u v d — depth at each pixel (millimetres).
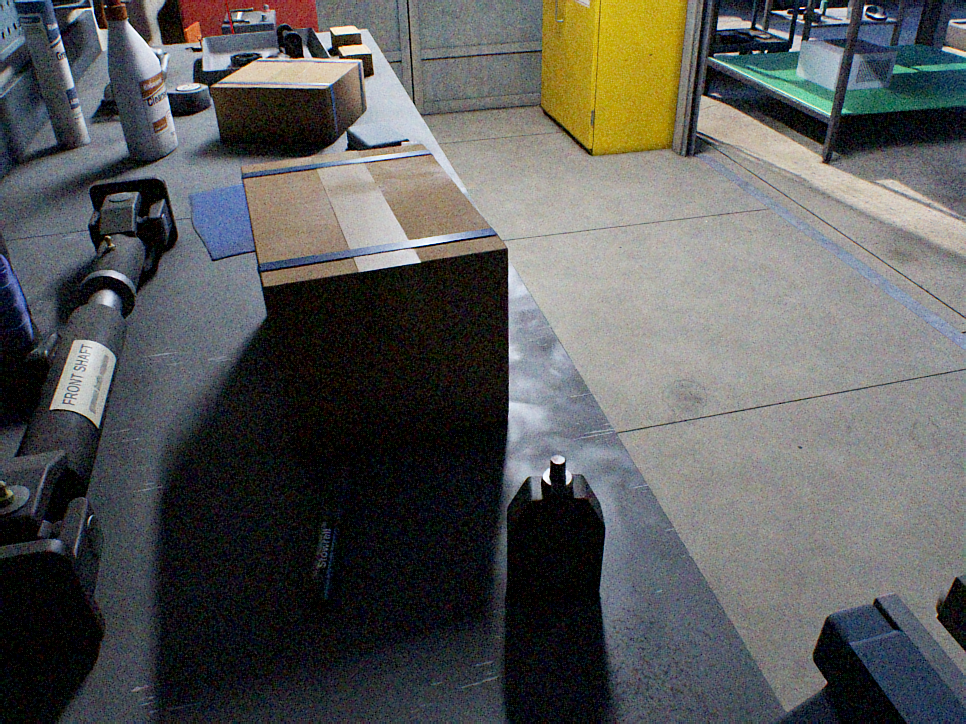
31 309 844
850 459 1957
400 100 1495
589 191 3460
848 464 1941
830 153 3705
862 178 3569
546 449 636
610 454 630
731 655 472
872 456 1964
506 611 503
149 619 501
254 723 440
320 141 1285
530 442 644
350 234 605
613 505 582
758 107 4521
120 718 443
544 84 4324
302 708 448
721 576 1656
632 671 465
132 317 825
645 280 2762
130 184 921
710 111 4461
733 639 482
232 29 2495
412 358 605
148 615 504
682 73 3668
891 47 4818
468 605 508
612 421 2103
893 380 2236
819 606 1584
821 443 2011
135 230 853
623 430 2071
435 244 588
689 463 1957
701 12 3435
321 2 4010
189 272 910
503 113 4464
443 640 486
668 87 3745
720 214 3229
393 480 608
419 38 4218
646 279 2769
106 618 502
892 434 2035
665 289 2706
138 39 1166
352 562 540
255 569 535
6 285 657
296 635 490
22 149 1287
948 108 4497
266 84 1263
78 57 1716
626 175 3617
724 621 493
